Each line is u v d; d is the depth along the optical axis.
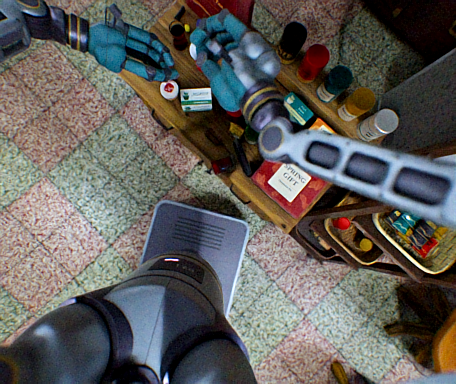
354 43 1.781
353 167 0.376
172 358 0.507
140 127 1.690
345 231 1.152
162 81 0.890
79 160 1.664
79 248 1.642
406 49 1.796
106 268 1.645
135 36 0.803
